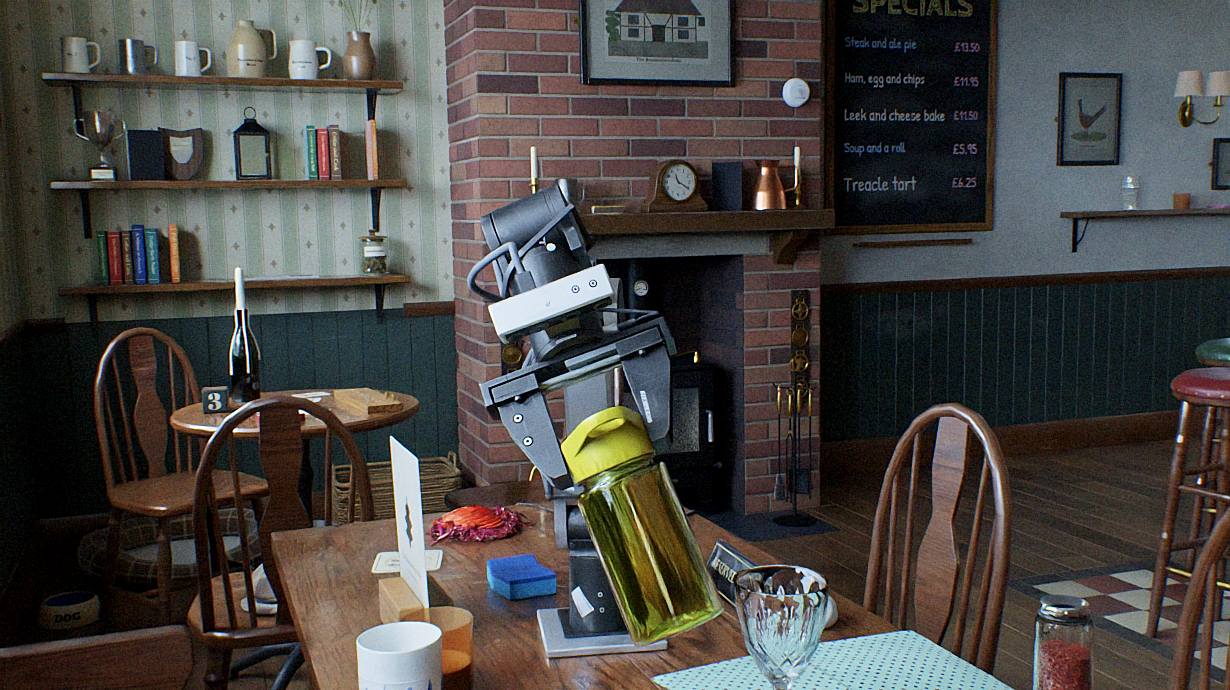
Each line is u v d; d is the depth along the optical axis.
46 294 4.205
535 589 1.493
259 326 4.464
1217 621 3.456
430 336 4.694
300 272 4.496
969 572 1.885
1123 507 4.735
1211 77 5.791
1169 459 5.595
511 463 4.347
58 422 4.261
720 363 4.835
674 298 4.958
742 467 4.698
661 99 4.401
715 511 4.770
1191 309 6.037
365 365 4.617
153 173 4.142
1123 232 5.838
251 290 4.441
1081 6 5.611
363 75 4.327
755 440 4.691
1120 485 5.100
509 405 0.870
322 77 4.451
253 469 4.511
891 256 5.395
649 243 4.441
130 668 1.628
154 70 4.250
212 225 4.370
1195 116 5.915
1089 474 5.313
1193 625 1.560
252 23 4.230
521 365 4.312
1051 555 4.108
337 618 1.434
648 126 4.393
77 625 3.577
